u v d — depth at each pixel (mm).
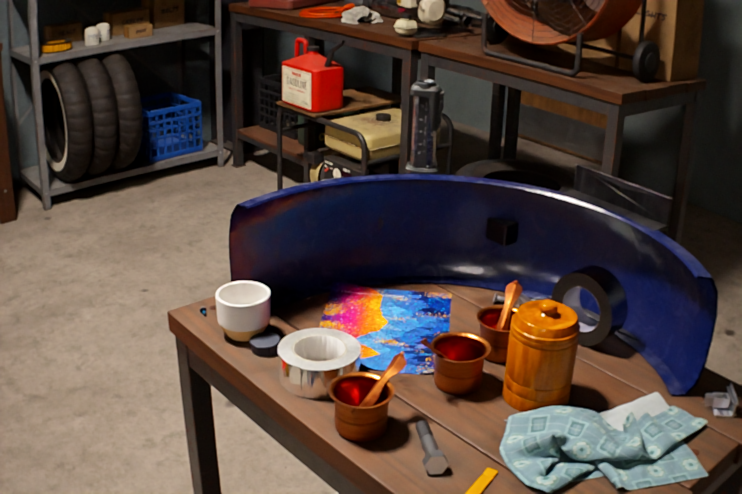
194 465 1580
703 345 1232
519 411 1215
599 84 2727
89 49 3881
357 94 3962
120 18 4175
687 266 1198
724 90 4011
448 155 3771
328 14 3792
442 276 1602
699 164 4260
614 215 1367
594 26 2731
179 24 4460
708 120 4141
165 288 3298
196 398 1503
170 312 1454
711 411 1212
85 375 2703
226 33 4776
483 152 5012
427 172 1612
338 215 1537
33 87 3757
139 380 2696
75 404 2548
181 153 4504
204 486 1588
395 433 1161
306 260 1538
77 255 3555
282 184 4009
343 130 3500
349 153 3588
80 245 3652
